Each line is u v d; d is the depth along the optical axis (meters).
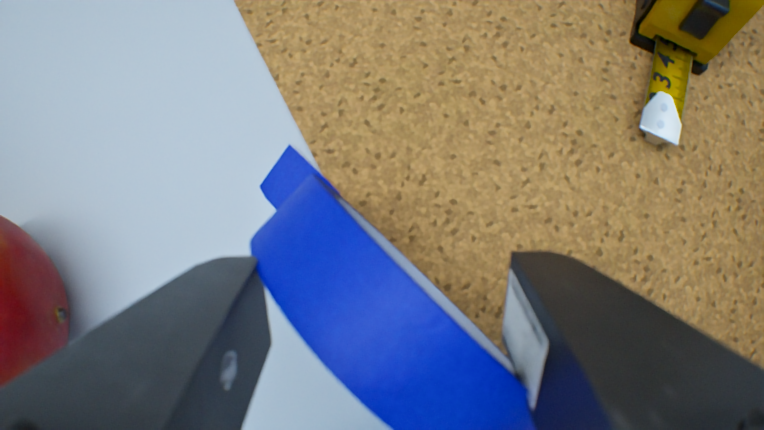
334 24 0.203
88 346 0.073
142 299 0.090
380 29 0.200
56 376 0.063
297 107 0.201
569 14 0.191
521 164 0.186
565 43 0.190
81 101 0.221
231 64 0.210
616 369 0.065
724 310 0.167
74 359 0.069
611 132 0.183
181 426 0.060
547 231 0.182
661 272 0.173
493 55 0.193
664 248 0.174
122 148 0.213
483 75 0.192
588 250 0.179
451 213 0.187
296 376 0.190
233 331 0.088
